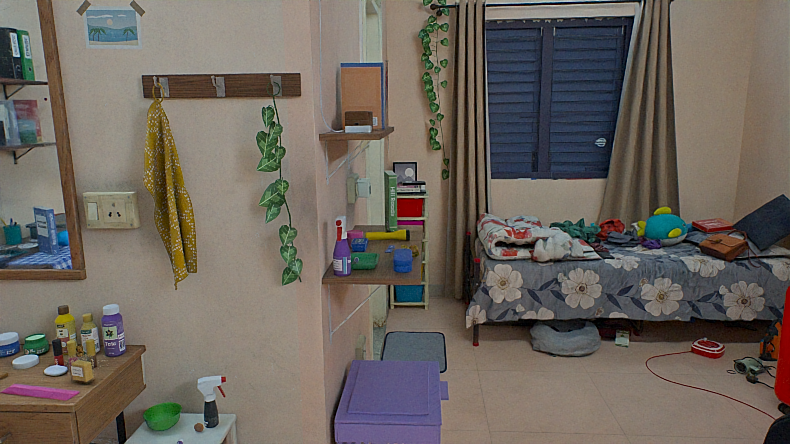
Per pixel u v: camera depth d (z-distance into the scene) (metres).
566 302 3.360
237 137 1.492
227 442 1.609
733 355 3.329
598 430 2.571
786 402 2.647
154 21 1.447
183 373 1.636
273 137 1.411
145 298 1.598
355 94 1.795
